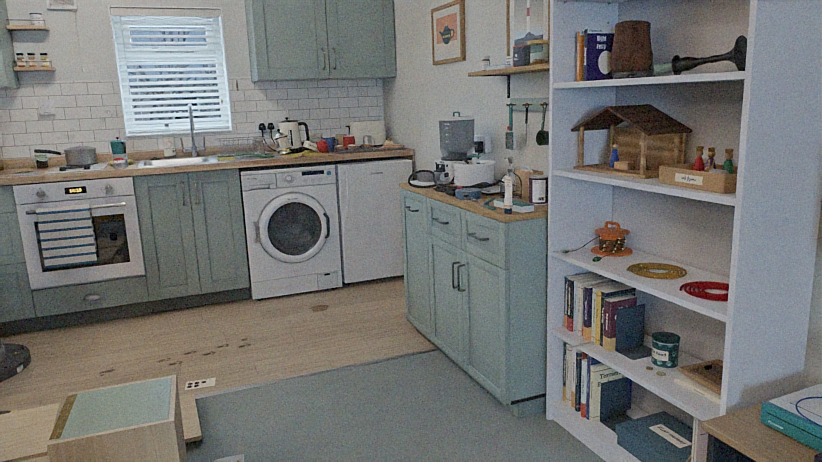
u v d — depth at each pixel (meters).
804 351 1.635
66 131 3.883
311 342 3.221
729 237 1.814
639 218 2.160
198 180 3.663
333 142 4.206
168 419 1.775
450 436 2.278
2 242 3.352
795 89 1.446
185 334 3.403
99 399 1.914
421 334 3.272
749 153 1.429
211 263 3.787
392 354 3.030
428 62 3.764
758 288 1.523
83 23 3.812
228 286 3.844
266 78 3.959
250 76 4.234
